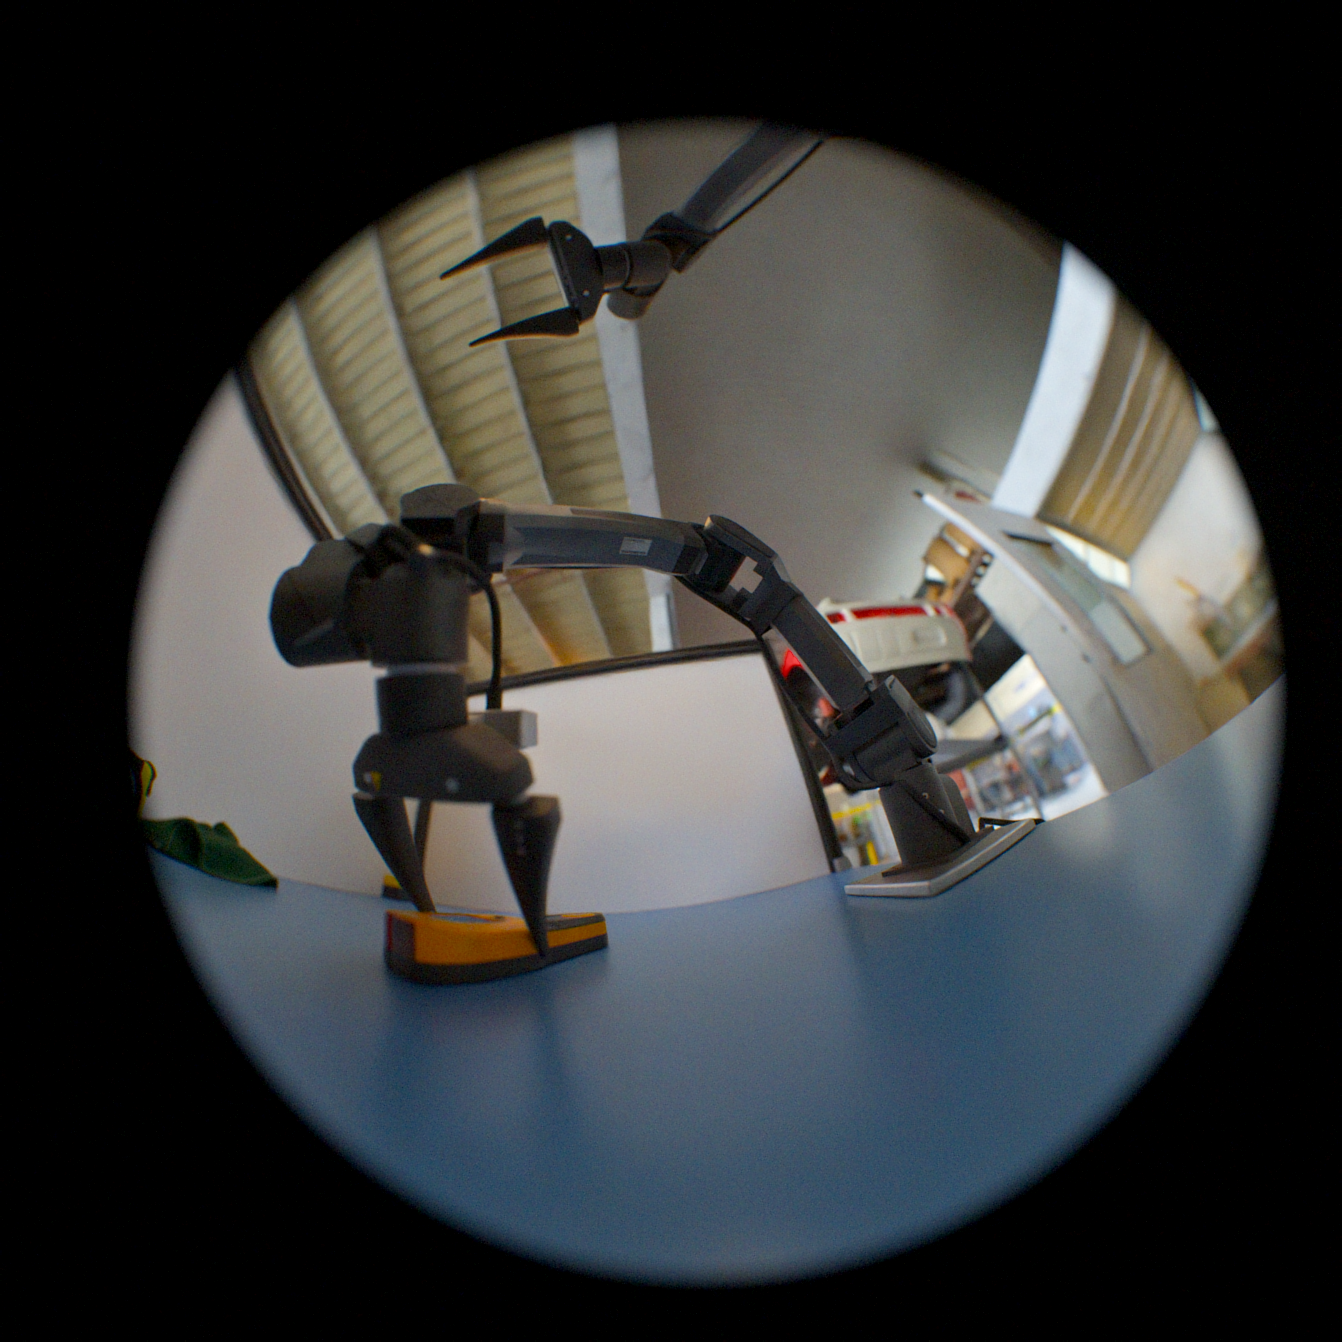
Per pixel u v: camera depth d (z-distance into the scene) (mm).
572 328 146
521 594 3949
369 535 84
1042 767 3364
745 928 222
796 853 569
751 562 3924
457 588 119
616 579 4034
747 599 328
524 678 792
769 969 113
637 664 839
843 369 1809
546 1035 56
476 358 1253
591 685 812
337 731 345
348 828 327
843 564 4162
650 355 1622
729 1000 86
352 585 76
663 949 186
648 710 766
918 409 2088
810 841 582
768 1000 79
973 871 139
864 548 3933
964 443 2363
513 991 89
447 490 128
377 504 1942
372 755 99
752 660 861
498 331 113
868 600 4923
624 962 155
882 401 2074
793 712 728
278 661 202
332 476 1363
